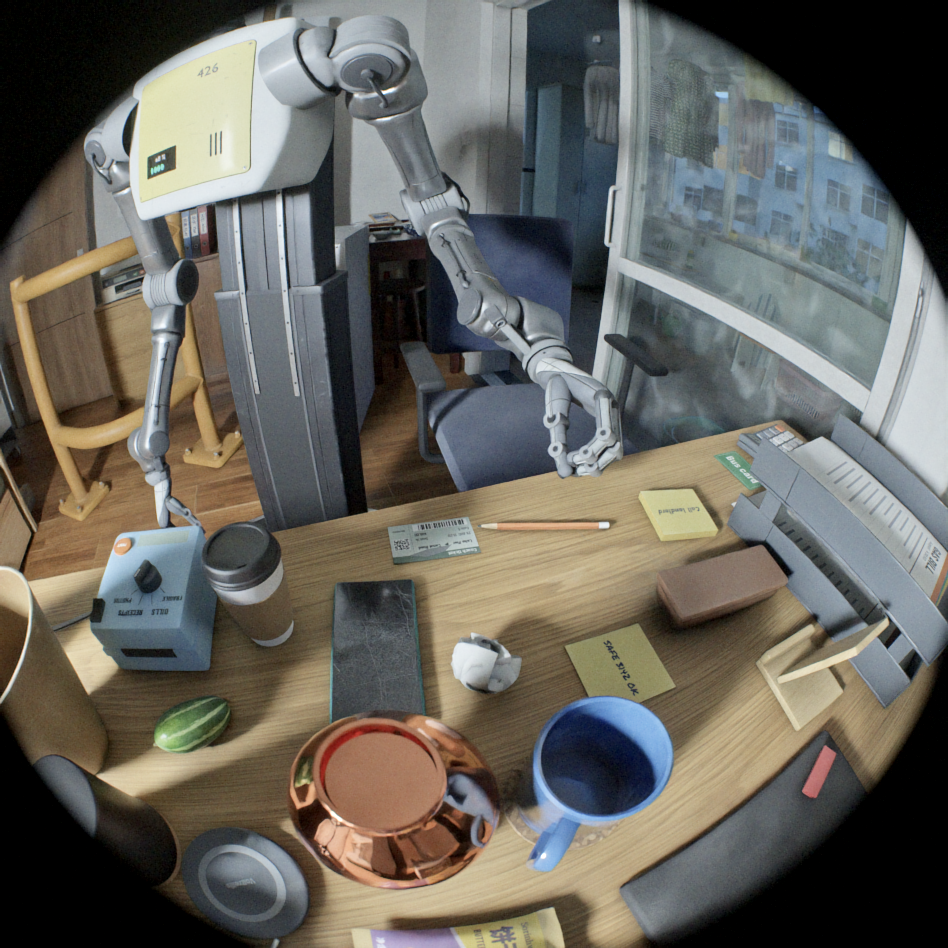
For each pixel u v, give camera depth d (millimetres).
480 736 319
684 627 384
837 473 460
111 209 1845
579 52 2730
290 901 187
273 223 656
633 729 249
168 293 733
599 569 459
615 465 603
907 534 363
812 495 381
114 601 307
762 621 394
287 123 414
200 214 1964
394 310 2416
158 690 317
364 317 1965
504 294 589
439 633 397
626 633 394
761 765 270
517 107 1684
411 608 407
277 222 646
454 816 176
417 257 2082
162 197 453
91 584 396
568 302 1282
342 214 2547
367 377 2132
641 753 244
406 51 358
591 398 511
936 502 357
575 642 390
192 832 219
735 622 397
